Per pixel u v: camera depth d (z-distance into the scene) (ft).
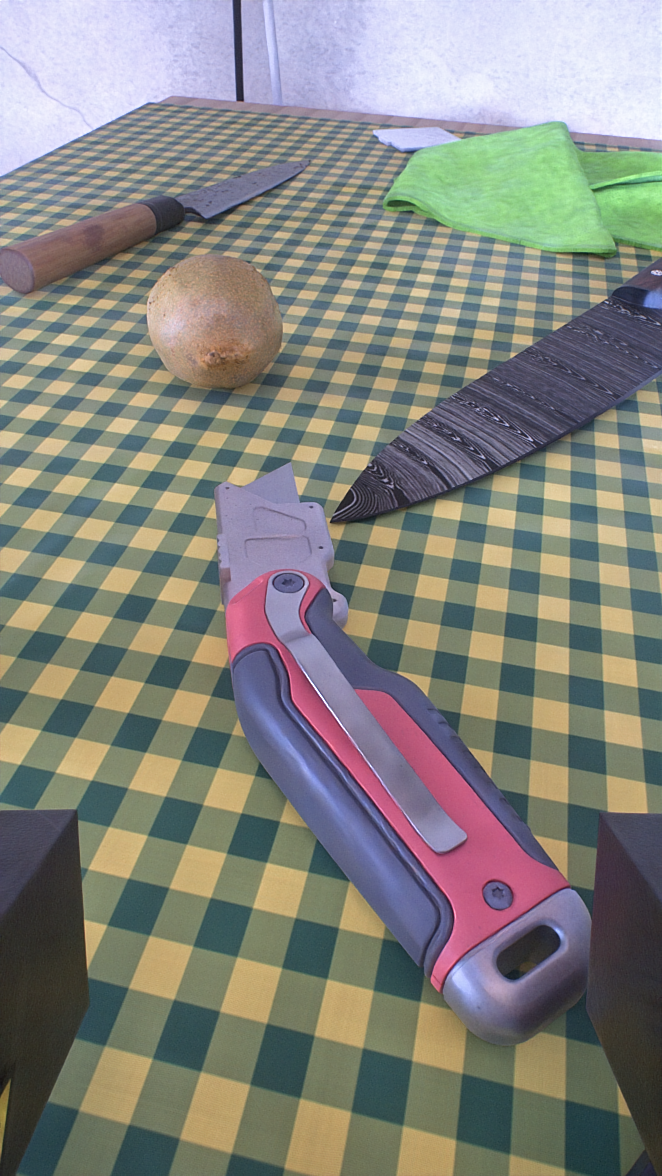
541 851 0.467
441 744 0.510
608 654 0.673
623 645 0.682
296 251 1.366
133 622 0.681
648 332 1.097
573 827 0.548
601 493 0.853
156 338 0.922
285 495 0.767
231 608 0.606
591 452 0.914
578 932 0.433
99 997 0.454
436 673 0.650
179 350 0.902
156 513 0.797
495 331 1.152
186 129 1.977
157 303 0.920
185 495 0.822
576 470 0.884
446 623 0.694
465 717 0.617
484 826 0.471
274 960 0.474
